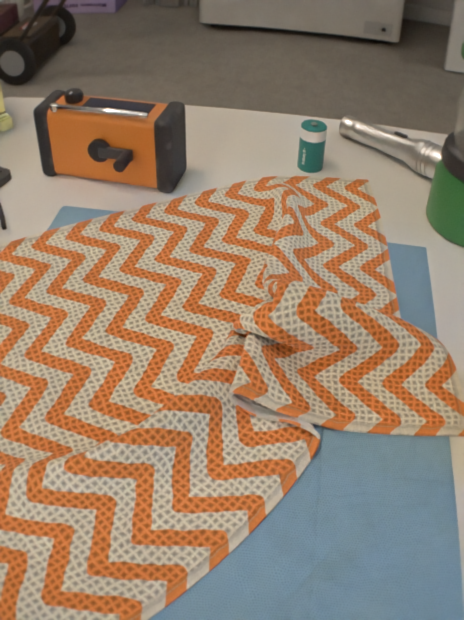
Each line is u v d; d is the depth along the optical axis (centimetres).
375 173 78.9
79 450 47.1
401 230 70.1
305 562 41.7
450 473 46.9
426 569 41.1
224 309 59.4
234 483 46.0
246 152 81.7
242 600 39.6
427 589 40.0
